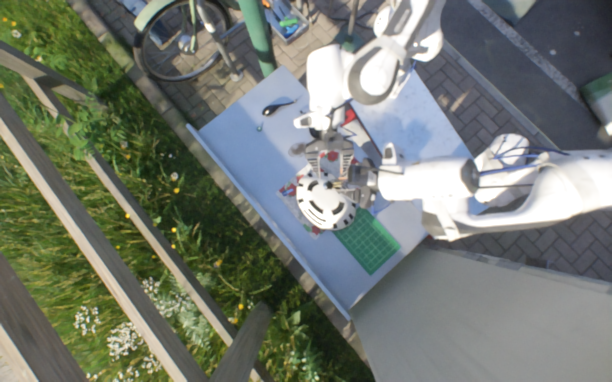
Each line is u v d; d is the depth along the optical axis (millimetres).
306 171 1038
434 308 715
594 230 1859
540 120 1983
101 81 1899
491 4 2132
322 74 543
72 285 1603
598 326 389
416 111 1182
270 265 1714
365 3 2134
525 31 2097
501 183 738
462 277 739
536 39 2087
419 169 482
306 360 1447
